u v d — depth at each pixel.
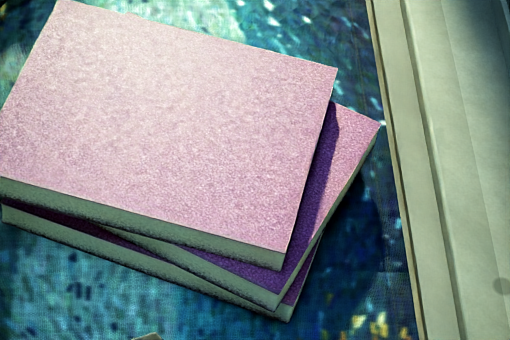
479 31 0.593
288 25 0.589
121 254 0.489
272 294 0.465
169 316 0.482
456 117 0.555
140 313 0.481
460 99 0.563
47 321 0.473
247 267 0.469
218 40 0.525
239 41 0.579
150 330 0.477
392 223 0.523
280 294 0.469
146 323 0.478
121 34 0.520
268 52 0.524
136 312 0.481
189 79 0.509
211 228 0.463
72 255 0.494
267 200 0.474
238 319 0.484
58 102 0.493
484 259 0.508
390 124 0.560
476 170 0.537
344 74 0.574
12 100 0.491
